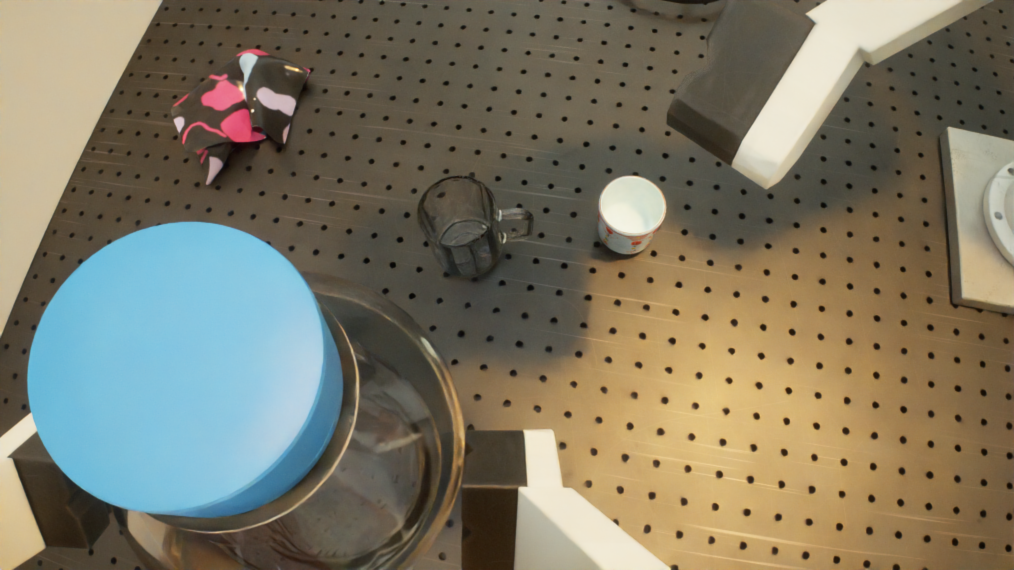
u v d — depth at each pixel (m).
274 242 0.546
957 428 0.448
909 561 0.417
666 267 0.512
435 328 0.518
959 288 0.474
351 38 0.624
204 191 0.572
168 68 0.632
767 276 0.503
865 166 0.533
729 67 0.063
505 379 0.489
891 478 0.440
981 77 0.560
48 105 0.546
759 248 0.512
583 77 0.585
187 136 0.552
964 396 0.456
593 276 0.514
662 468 0.457
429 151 0.568
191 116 0.566
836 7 0.055
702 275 0.508
